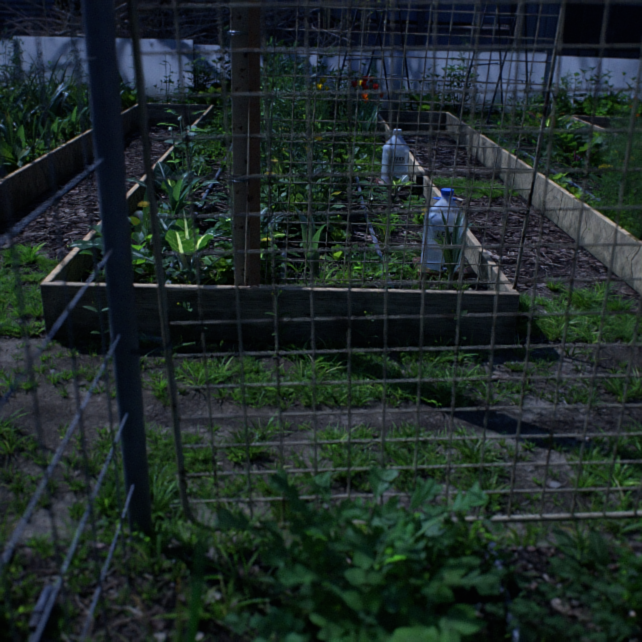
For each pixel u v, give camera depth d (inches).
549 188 166.00
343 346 97.16
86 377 88.03
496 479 72.03
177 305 97.10
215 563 53.25
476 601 51.29
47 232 144.06
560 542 55.74
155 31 347.47
